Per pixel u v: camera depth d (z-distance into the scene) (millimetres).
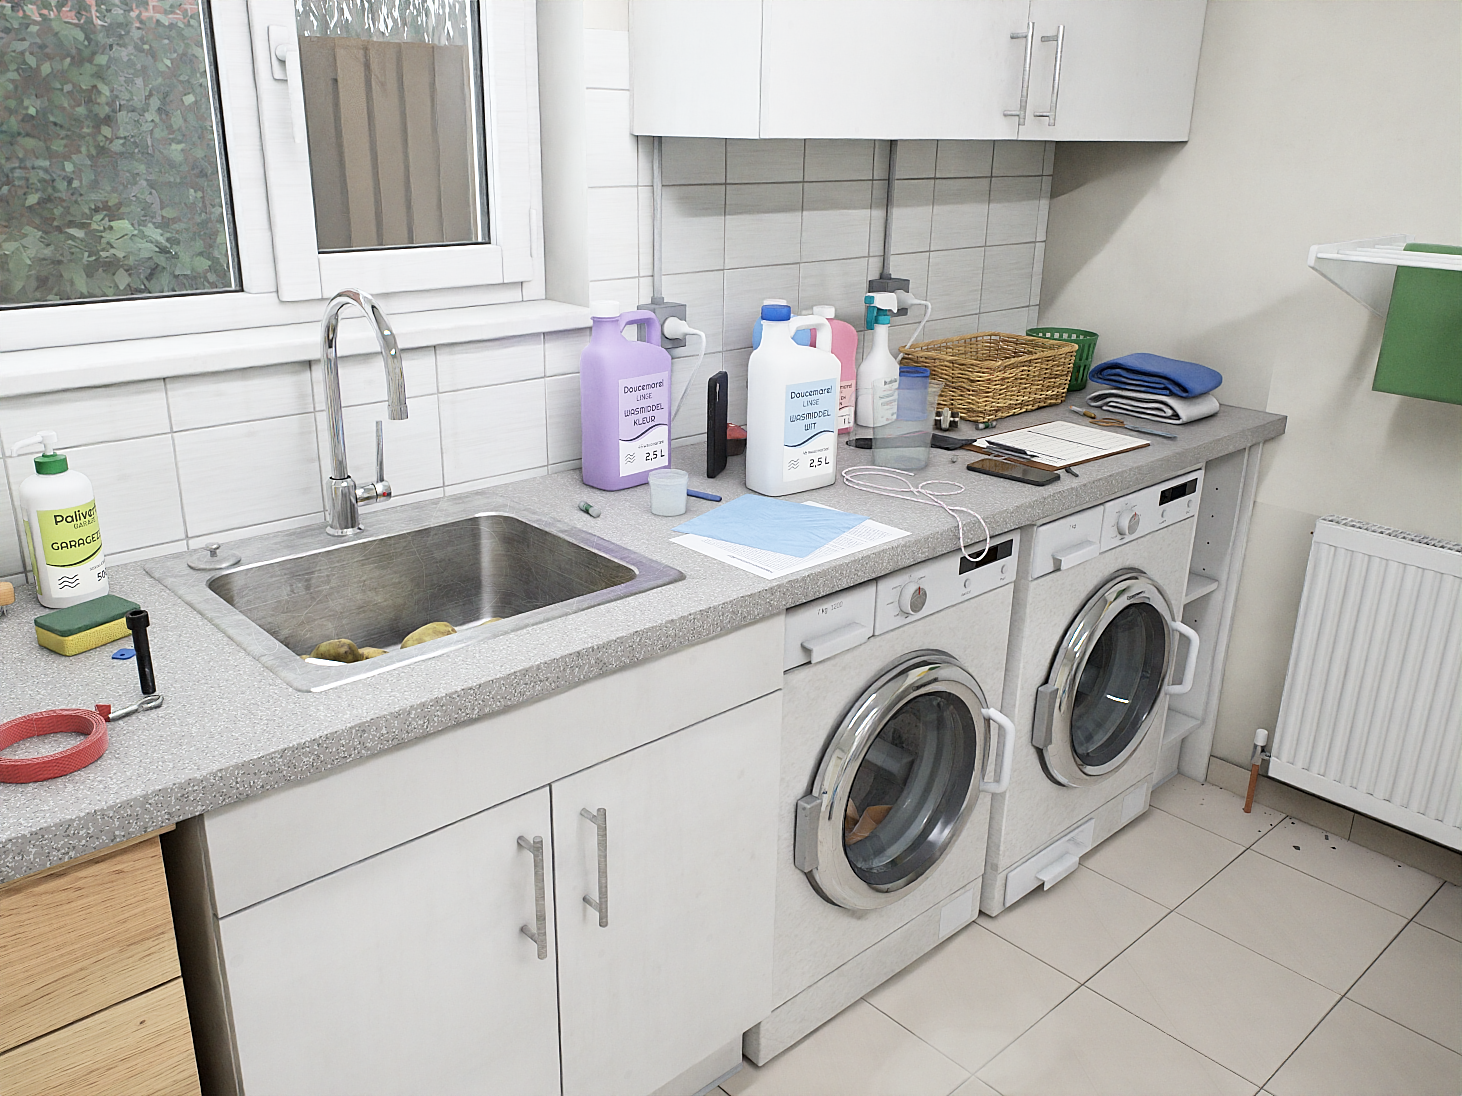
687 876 1661
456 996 1428
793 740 1797
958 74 2022
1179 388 2456
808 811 1820
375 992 1344
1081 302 2863
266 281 1780
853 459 2163
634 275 2083
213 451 1667
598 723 1470
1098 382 2568
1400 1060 2025
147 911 1158
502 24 1906
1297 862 2570
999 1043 2047
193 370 1601
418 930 1363
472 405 1930
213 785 1104
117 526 1605
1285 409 2559
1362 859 2585
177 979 1199
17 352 1576
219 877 1176
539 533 1775
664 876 1628
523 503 1882
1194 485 2444
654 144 2019
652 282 2114
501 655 1347
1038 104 2194
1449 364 2147
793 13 1742
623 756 1515
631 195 2035
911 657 1968
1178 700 2852
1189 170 2603
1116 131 2389
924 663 1930
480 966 1441
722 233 2195
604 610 1476
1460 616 2297
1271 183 2482
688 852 1649
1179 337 2700
